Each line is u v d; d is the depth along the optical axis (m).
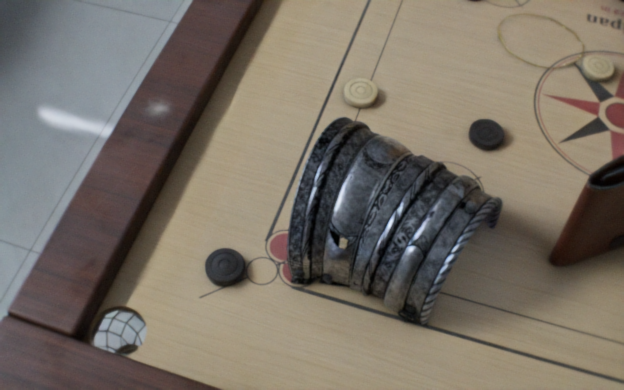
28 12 1.723
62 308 0.594
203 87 0.723
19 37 1.678
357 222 0.600
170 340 0.605
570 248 0.624
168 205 0.674
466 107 0.743
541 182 0.696
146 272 0.638
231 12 0.779
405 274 0.588
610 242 0.640
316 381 0.589
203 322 0.614
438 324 0.617
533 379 0.592
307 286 0.634
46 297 0.599
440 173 0.622
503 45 0.791
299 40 0.788
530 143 0.720
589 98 0.754
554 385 0.589
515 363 0.599
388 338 0.610
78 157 1.498
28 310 0.593
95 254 0.622
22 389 0.557
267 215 0.671
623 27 0.812
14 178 1.467
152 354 0.598
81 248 0.624
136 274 0.636
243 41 0.786
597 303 0.629
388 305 0.617
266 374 0.591
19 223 1.412
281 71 0.764
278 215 0.671
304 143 0.715
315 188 0.604
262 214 0.671
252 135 0.719
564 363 0.600
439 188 0.605
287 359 0.598
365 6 0.818
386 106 0.741
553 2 0.830
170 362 0.595
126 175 0.665
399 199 0.599
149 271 0.638
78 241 0.628
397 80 0.760
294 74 0.762
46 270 0.612
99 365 0.569
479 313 0.623
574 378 0.593
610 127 0.734
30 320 0.589
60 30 1.691
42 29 1.692
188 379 0.566
